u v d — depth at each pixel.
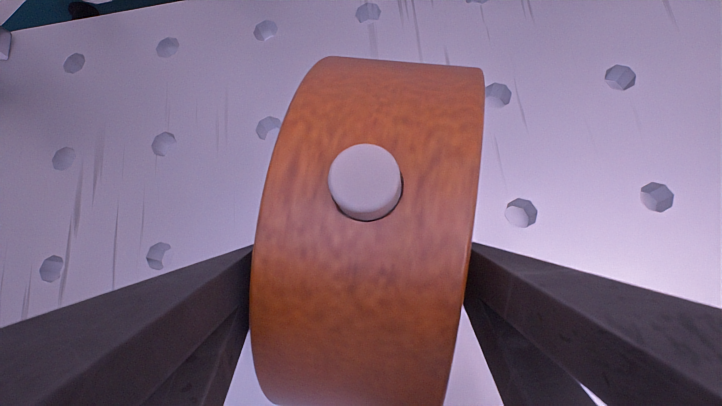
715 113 0.171
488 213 0.172
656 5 0.187
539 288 0.063
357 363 0.080
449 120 0.081
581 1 0.192
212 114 0.201
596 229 0.165
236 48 0.210
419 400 0.081
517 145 0.178
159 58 0.214
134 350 0.050
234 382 0.167
